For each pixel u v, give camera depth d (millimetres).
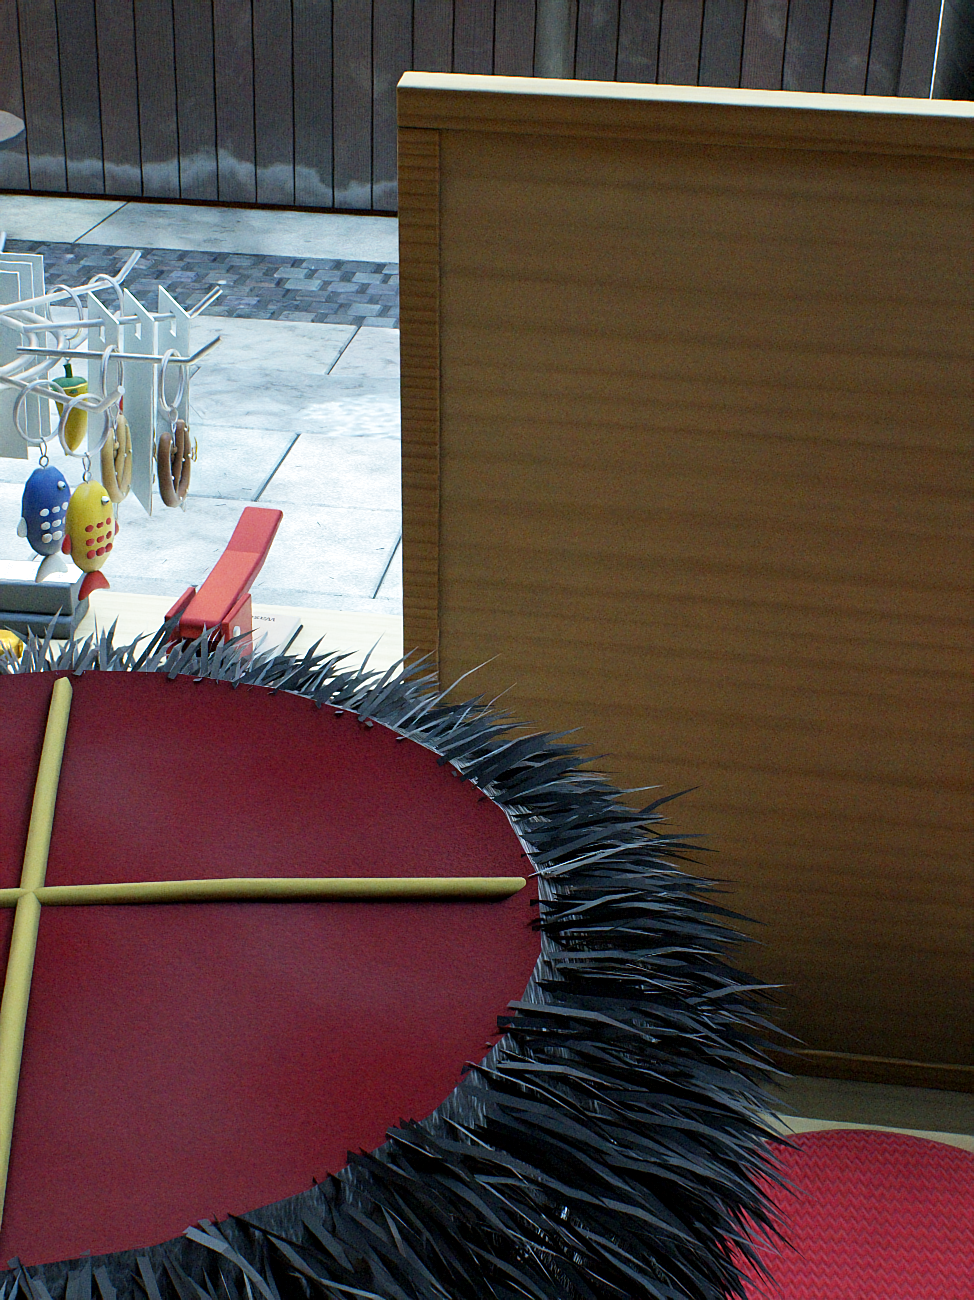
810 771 631
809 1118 682
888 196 523
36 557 3239
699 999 243
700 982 242
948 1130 678
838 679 610
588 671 621
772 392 560
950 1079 695
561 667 622
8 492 3506
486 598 611
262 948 240
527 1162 210
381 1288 189
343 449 3767
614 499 586
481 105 523
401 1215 201
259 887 249
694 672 616
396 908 251
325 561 3259
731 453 572
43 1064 218
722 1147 227
